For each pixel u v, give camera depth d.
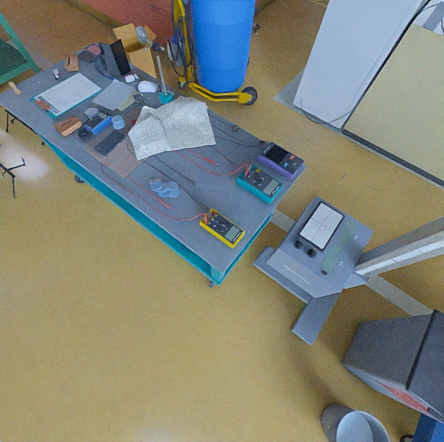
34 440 1.226
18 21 2.696
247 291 1.575
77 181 1.803
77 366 1.365
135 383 1.343
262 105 2.297
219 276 1.181
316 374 1.396
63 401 1.297
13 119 1.928
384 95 1.746
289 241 0.931
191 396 1.329
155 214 0.965
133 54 1.928
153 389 1.335
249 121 2.204
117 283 1.563
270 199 0.962
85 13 2.813
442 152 1.789
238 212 0.983
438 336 0.959
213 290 1.569
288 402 1.335
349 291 1.601
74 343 1.412
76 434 1.242
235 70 2.014
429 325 0.981
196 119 1.165
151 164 1.065
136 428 1.262
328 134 2.177
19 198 1.788
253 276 1.617
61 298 1.511
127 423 1.269
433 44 1.399
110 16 2.615
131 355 1.398
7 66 2.096
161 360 1.394
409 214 1.864
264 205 1.002
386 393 1.234
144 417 1.282
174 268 1.618
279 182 0.991
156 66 2.471
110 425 1.263
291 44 2.722
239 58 1.939
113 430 1.255
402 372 0.963
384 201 1.905
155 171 1.050
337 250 0.922
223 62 1.920
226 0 1.560
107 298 1.522
